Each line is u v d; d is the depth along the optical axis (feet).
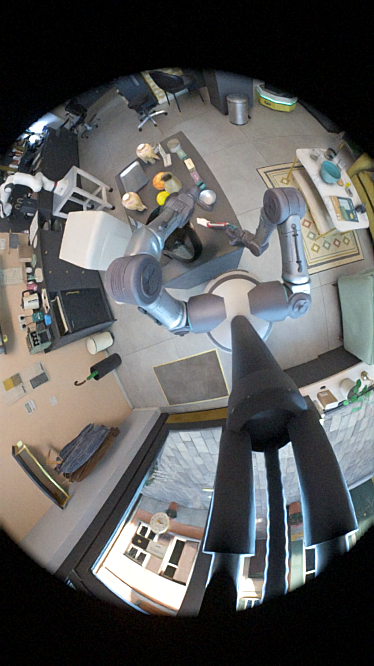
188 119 2.340
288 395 0.214
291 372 4.020
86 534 1.511
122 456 4.180
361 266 2.390
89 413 5.029
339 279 2.576
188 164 1.430
